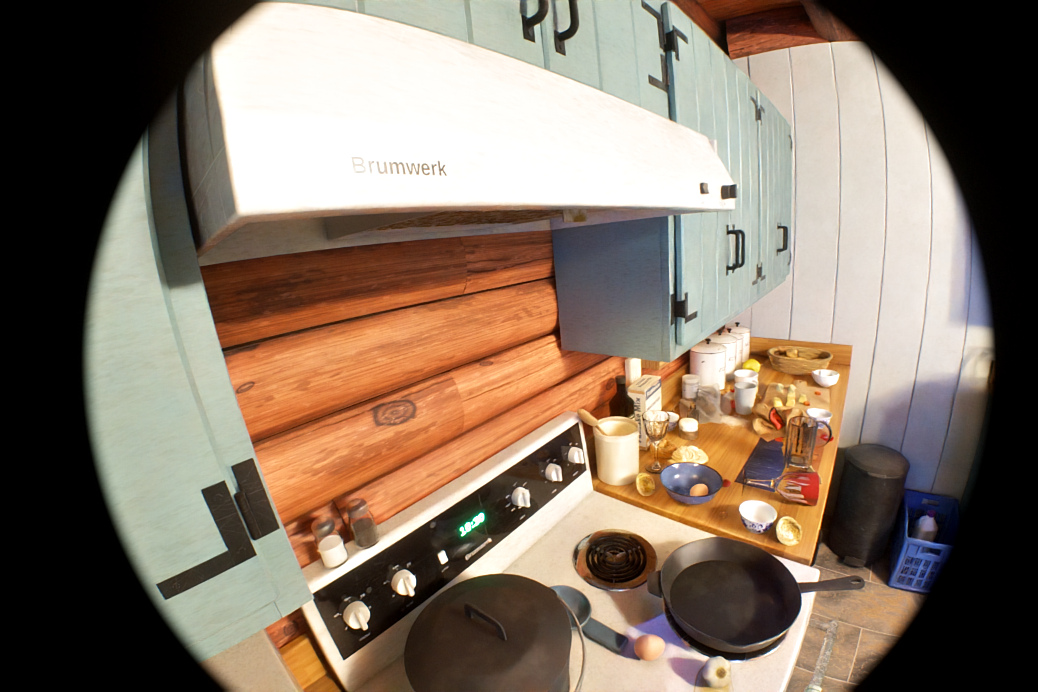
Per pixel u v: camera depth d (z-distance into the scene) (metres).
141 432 0.215
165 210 0.225
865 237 1.641
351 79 0.202
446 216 0.507
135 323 0.208
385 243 0.679
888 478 1.546
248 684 0.352
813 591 0.654
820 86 1.562
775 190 1.464
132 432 0.210
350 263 0.629
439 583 0.749
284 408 0.583
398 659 0.676
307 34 0.192
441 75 0.254
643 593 0.778
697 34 0.779
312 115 0.178
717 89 0.890
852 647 1.307
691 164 0.547
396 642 0.679
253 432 0.557
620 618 0.727
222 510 0.255
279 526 0.306
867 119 1.483
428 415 0.780
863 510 1.642
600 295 0.946
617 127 0.417
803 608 0.679
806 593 0.709
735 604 0.700
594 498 1.100
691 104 0.777
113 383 0.200
